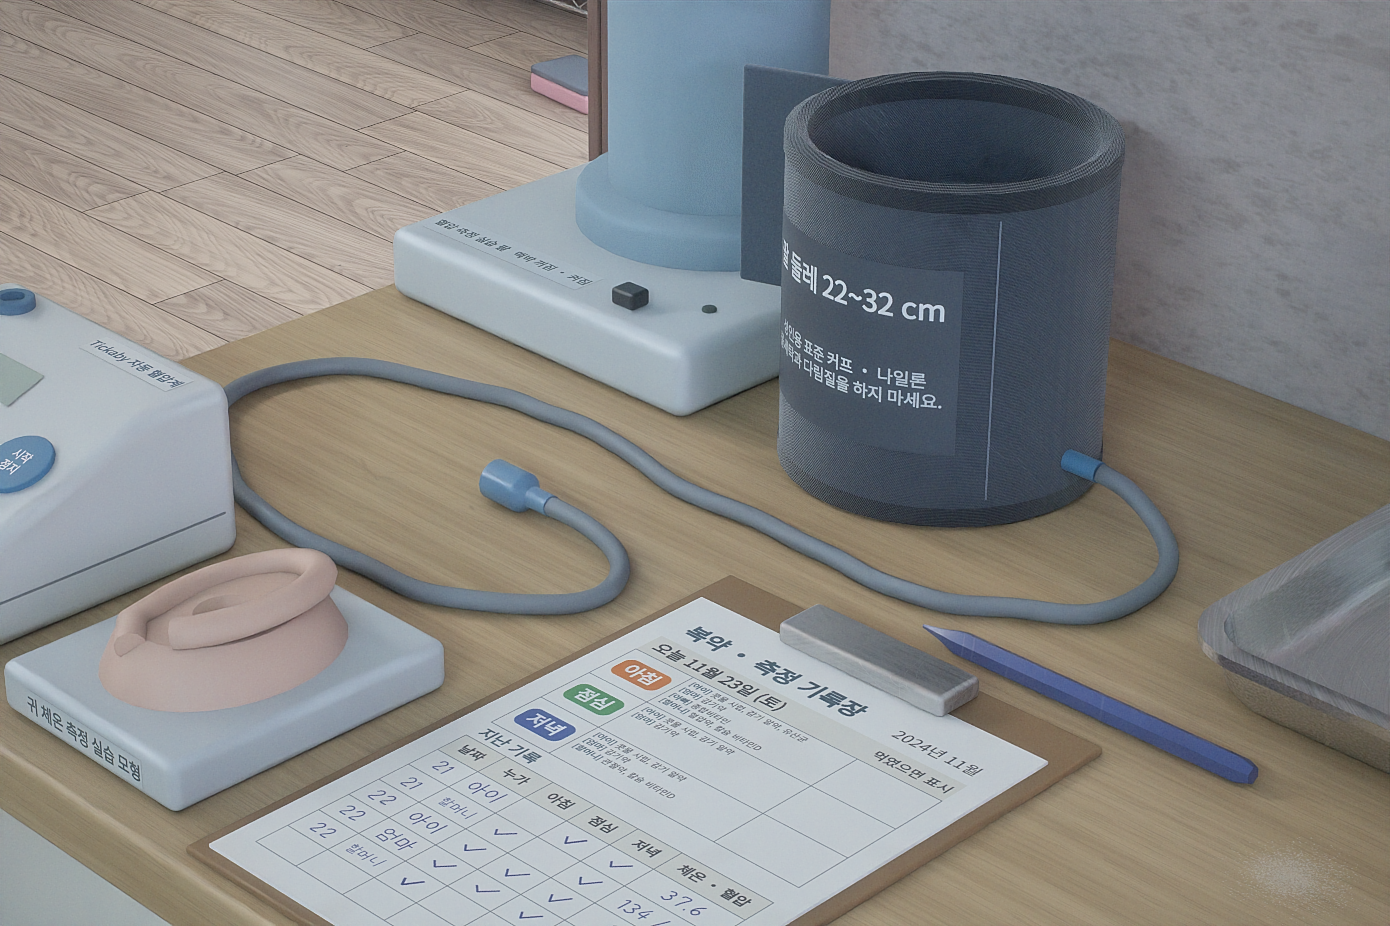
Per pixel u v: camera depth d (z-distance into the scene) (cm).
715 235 125.0
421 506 113.9
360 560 109.0
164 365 109.1
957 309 108.7
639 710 100.7
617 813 95.4
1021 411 111.0
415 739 99.3
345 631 101.9
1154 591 107.7
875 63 132.7
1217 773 98.0
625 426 119.9
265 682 98.5
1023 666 102.6
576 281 124.5
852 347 110.7
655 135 125.2
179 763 95.3
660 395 120.4
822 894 91.7
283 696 98.6
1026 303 109.1
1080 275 110.1
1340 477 116.6
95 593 106.5
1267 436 119.6
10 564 103.5
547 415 119.6
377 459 117.3
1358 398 120.2
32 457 105.2
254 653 98.4
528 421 120.2
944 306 108.7
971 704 101.4
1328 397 121.2
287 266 320.2
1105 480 111.9
